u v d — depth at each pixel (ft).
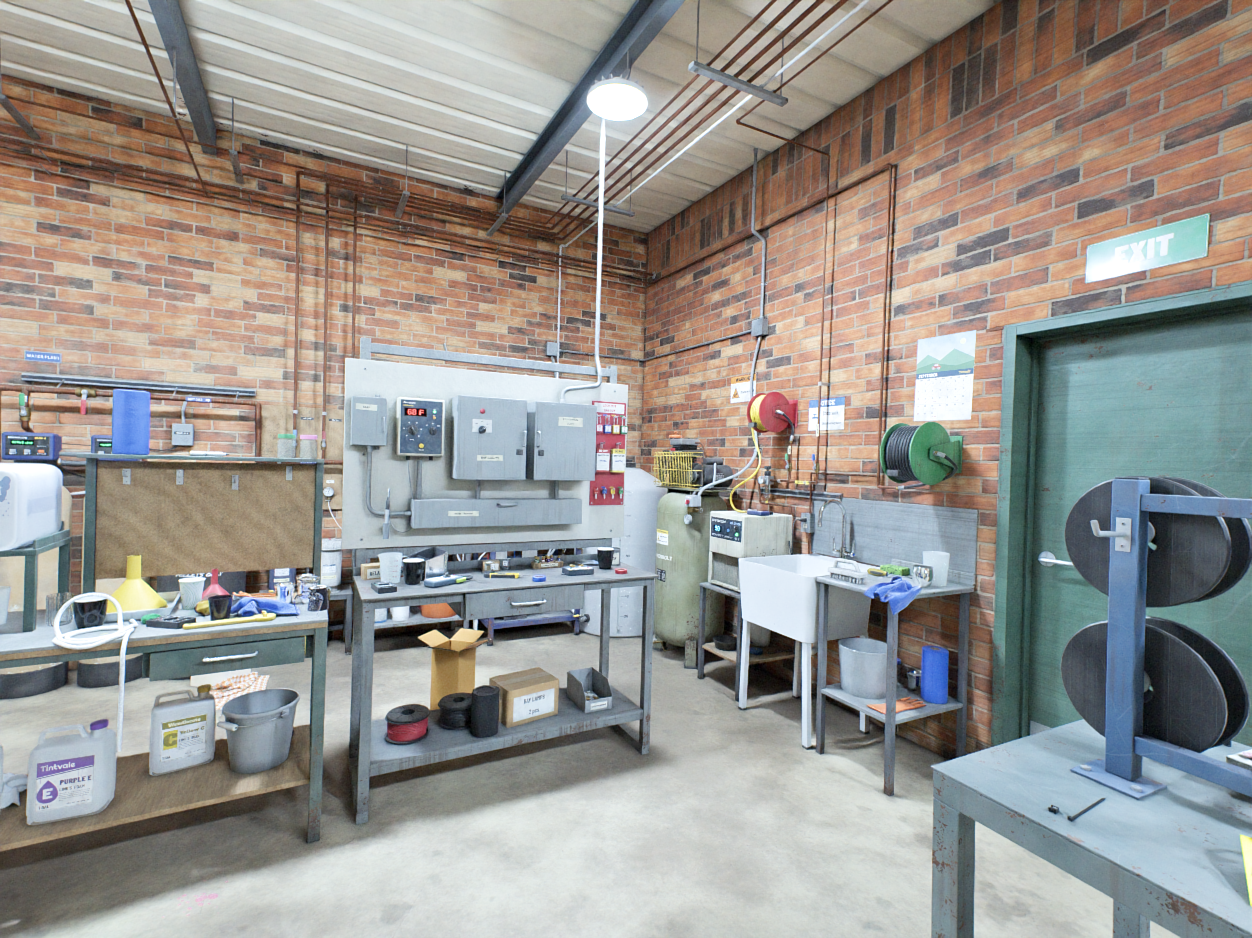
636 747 9.581
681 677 12.813
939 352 9.864
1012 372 8.818
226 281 13.560
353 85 11.650
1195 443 7.467
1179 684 3.506
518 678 9.167
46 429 12.249
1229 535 3.351
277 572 13.235
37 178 12.127
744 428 14.212
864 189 11.286
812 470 12.270
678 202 16.306
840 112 11.852
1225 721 3.353
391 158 14.416
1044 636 8.888
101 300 12.590
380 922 6.002
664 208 16.713
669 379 17.235
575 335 17.523
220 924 5.967
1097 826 3.131
